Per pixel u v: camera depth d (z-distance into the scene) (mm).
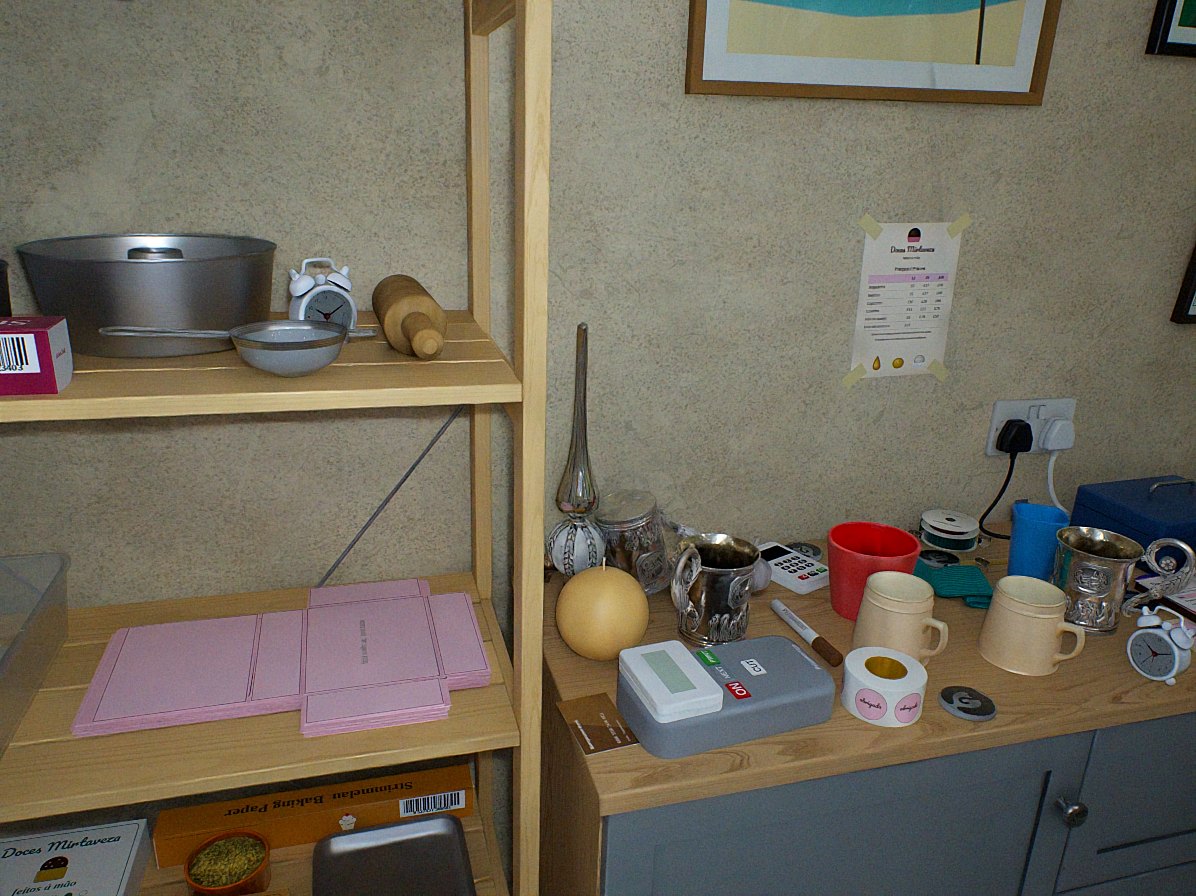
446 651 931
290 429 1033
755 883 856
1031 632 947
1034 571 1140
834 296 1176
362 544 1104
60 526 997
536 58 641
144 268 714
